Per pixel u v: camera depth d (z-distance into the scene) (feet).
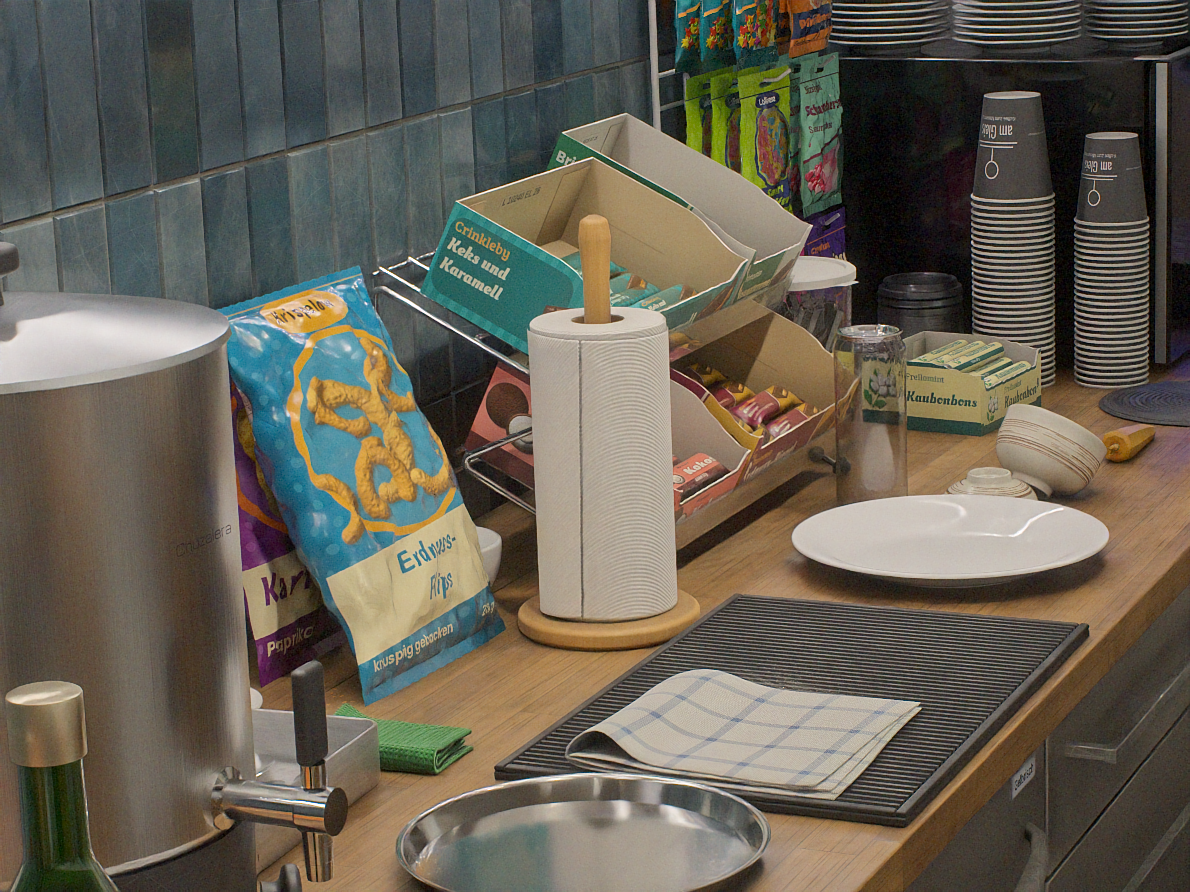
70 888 5.041
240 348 7.368
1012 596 8.089
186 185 7.557
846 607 7.924
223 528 5.190
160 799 5.095
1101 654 7.699
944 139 10.936
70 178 7.098
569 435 7.676
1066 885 7.780
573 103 9.589
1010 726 7.032
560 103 9.499
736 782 6.594
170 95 7.464
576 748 6.807
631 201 8.981
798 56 11.367
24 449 4.854
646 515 7.744
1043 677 7.326
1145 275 10.539
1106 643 7.737
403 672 7.519
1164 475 9.329
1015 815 7.310
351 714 7.089
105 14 7.183
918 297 10.623
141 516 4.984
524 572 8.514
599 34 9.733
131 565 4.985
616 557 7.735
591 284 7.722
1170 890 8.841
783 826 6.443
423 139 8.685
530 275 8.177
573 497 7.712
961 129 10.901
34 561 4.898
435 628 7.616
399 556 7.504
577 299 8.133
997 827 7.177
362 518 7.442
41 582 4.909
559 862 6.258
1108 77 10.628
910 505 8.773
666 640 7.777
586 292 7.736
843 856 6.256
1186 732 8.899
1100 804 8.042
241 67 7.762
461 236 8.241
